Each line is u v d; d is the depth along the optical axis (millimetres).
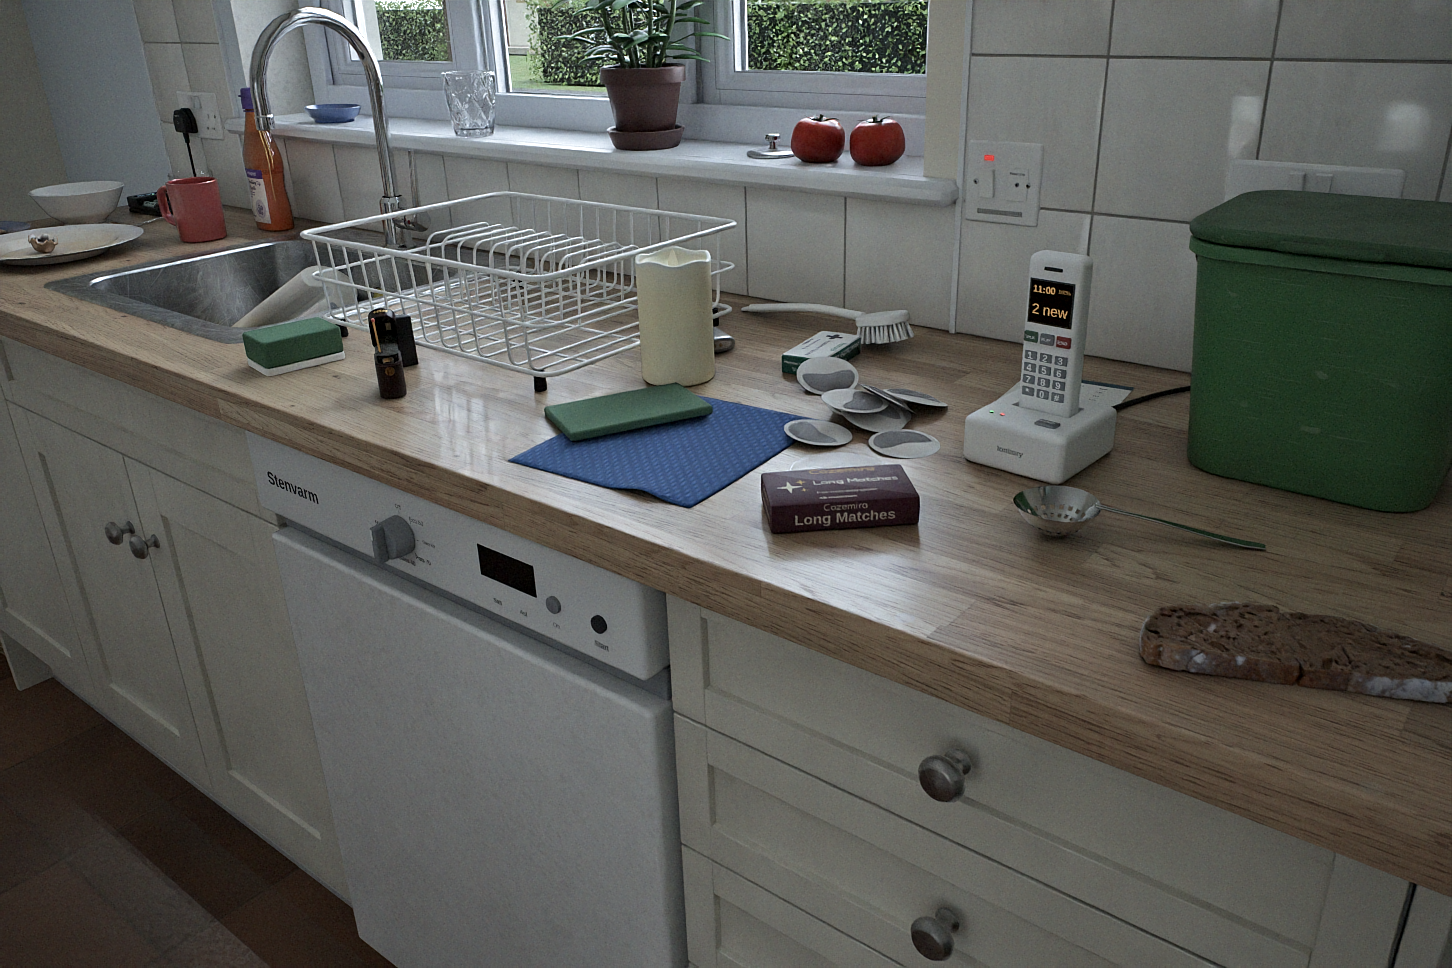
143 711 1856
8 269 1761
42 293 1610
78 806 1978
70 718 2221
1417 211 866
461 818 1233
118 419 1525
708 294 1137
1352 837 572
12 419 1773
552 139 1662
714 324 1352
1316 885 646
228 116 2116
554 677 1024
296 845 1623
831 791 867
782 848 940
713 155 1462
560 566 953
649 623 919
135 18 2204
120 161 2462
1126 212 1130
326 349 1262
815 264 1389
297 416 1113
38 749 2132
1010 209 1203
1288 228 825
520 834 1162
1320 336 823
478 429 1063
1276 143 1025
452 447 1024
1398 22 937
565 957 1191
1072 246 1177
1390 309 787
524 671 1052
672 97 1512
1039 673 668
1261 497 877
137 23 2206
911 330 1243
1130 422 1029
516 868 1192
